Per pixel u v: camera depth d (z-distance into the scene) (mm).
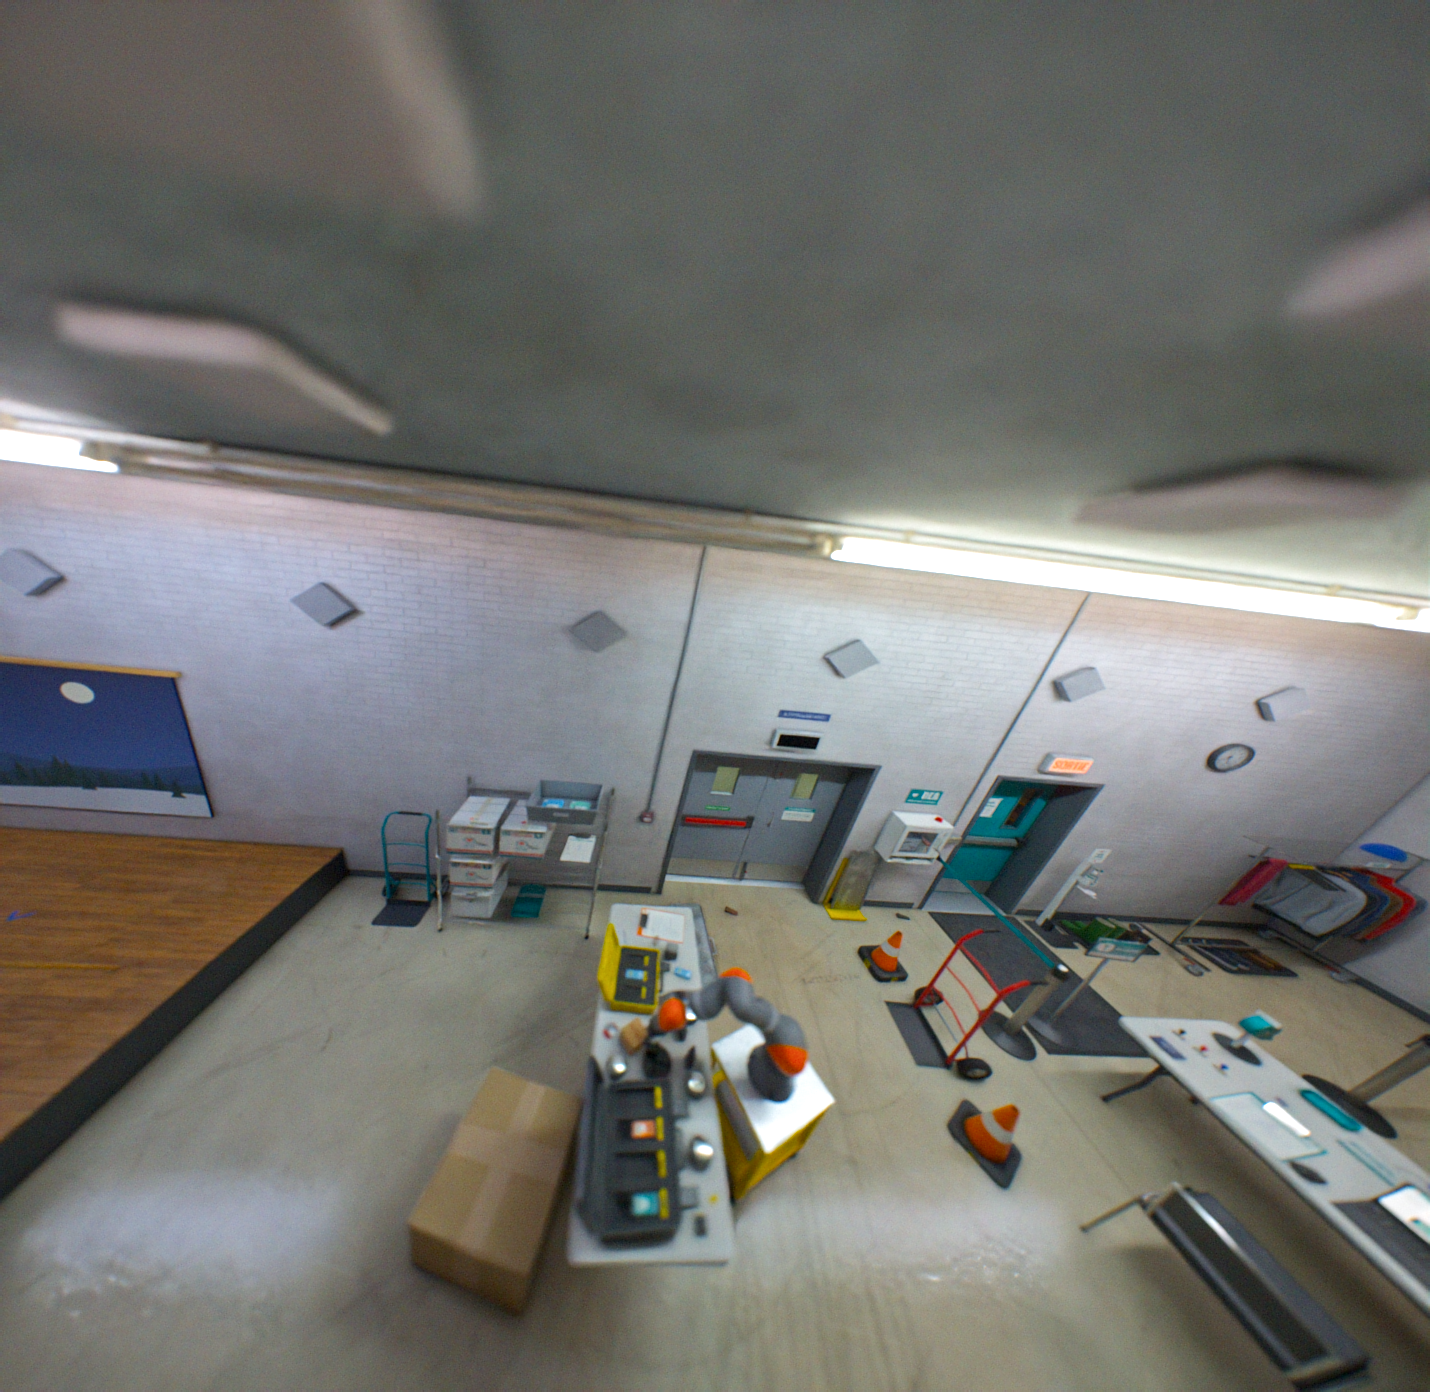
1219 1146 2213
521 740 2951
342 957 2706
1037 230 296
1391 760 3251
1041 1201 1922
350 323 515
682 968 2313
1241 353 394
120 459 1165
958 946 2544
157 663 2651
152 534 2353
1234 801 3370
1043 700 2947
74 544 2362
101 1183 1665
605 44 220
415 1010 2436
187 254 422
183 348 541
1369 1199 1651
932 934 3472
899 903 3723
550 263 379
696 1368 1412
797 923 3426
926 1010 2794
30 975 2125
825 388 542
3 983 2075
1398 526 817
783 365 500
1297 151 233
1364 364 391
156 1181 1686
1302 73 202
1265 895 3480
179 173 328
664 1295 1551
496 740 2945
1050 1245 1787
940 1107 2247
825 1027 2605
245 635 2596
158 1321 1388
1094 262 316
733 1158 1836
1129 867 3633
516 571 2491
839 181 277
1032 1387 1447
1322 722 3091
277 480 1198
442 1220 1438
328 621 2513
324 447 1151
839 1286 1616
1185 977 3320
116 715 2763
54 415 1133
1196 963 3346
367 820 3190
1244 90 210
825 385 535
